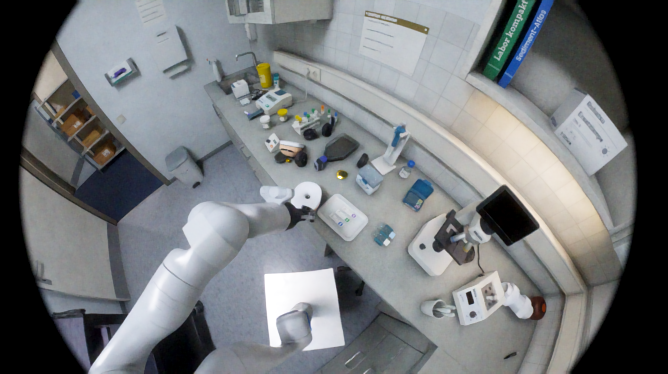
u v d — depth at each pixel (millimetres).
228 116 1014
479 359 317
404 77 602
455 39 362
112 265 871
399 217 681
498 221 290
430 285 523
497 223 293
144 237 1270
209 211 205
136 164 1821
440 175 742
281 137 906
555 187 301
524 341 298
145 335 88
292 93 1184
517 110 193
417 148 769
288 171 782
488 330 383
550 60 168
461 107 494
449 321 436
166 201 1549
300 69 987
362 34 595
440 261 528
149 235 1295
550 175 308
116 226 1214
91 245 709
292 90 1212
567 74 143
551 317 269
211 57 1144
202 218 196
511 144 401
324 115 1035
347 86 805
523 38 150
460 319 422
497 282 430
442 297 493
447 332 412
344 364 665
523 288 455
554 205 317
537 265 427
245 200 1648
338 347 976
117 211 1360
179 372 544
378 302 1190
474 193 627
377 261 579
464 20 298
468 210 478
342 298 1208
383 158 848
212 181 1747
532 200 398
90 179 1554
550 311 297
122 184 1597
